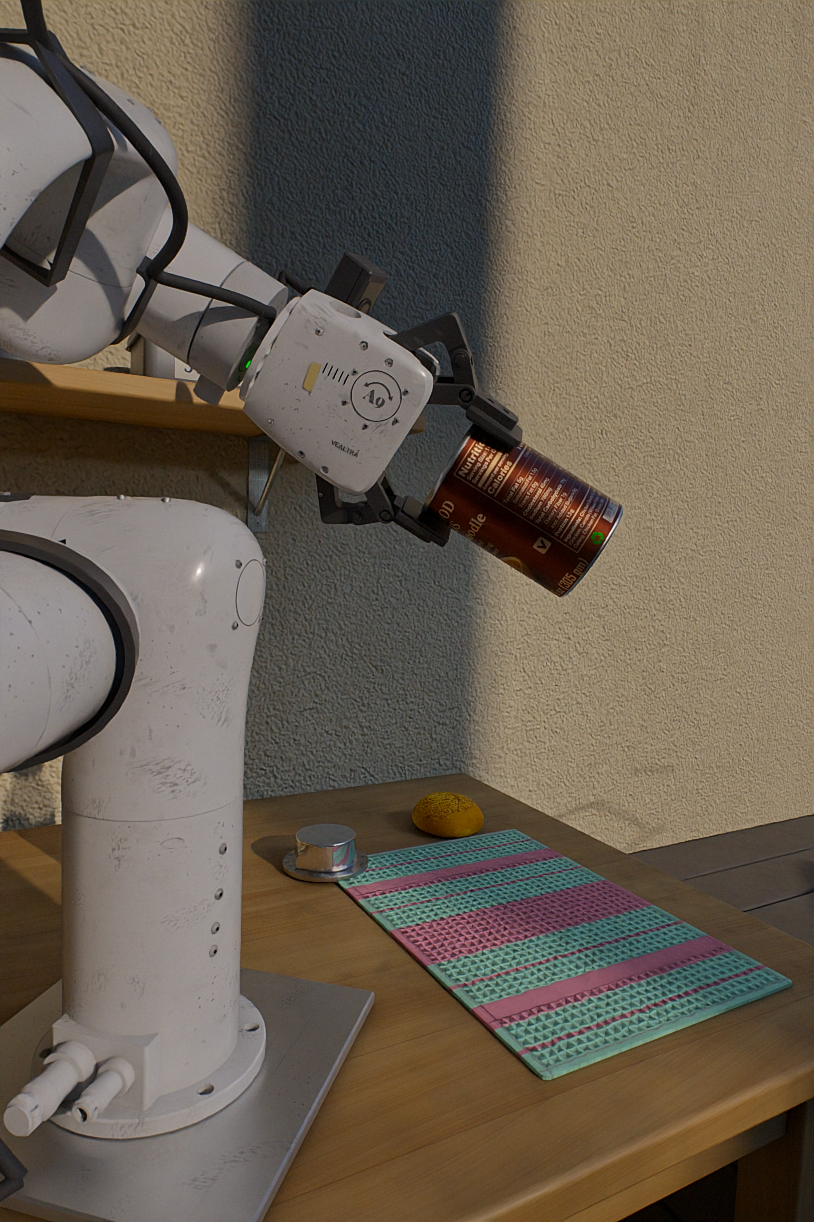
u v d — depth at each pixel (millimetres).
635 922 640
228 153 857
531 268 1063
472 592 1070
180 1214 341
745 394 1291
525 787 1149
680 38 1148
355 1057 463
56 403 711
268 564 926
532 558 511
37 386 633
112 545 375
